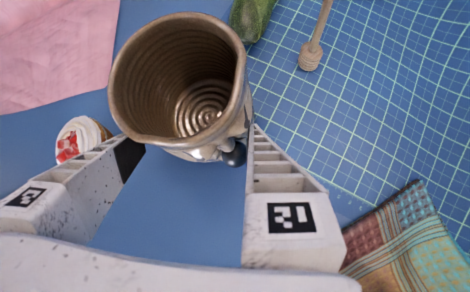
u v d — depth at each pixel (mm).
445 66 200
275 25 231
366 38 216
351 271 184
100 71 253
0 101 277
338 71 217
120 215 235
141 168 237
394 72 208
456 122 193
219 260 216
